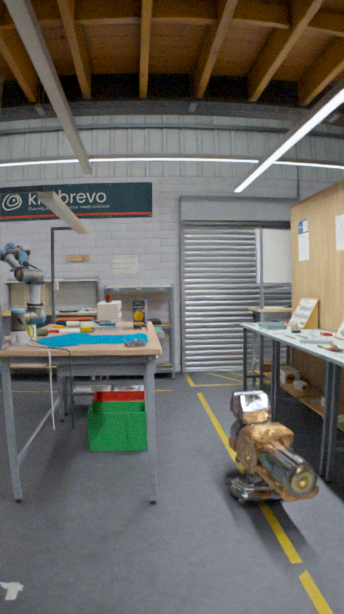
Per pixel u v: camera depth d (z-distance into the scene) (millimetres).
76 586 1639
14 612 1403
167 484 2735
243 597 1553
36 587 1602
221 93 3016
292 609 1431
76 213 6256
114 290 5883
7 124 6168
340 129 6462
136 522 2242
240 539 2034
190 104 2776
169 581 1698
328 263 3987
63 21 1822
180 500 2505
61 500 2480
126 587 1650
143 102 2769
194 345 6413
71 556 1881
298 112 2879
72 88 2949
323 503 2342
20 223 6219
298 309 4575
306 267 4556
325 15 1913
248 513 2307
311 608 1417
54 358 2382
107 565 1820
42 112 2791
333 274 3885
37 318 2613
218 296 6406
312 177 6497
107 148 6289
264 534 2065
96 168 6295
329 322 3998
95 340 2719
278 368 3777
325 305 4086
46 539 2022
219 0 1847
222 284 6404
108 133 6275
